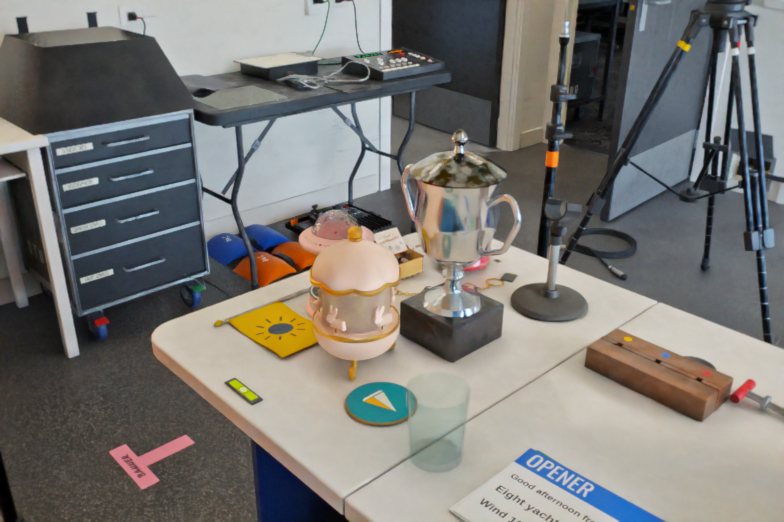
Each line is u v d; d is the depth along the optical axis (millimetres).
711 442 935
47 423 2175
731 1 2297
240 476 1979
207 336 1156
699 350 1133
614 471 884
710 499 843
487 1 4476
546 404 1004
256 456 1341
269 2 3215
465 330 1086
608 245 3388
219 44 3115
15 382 2362
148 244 2588
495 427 958
